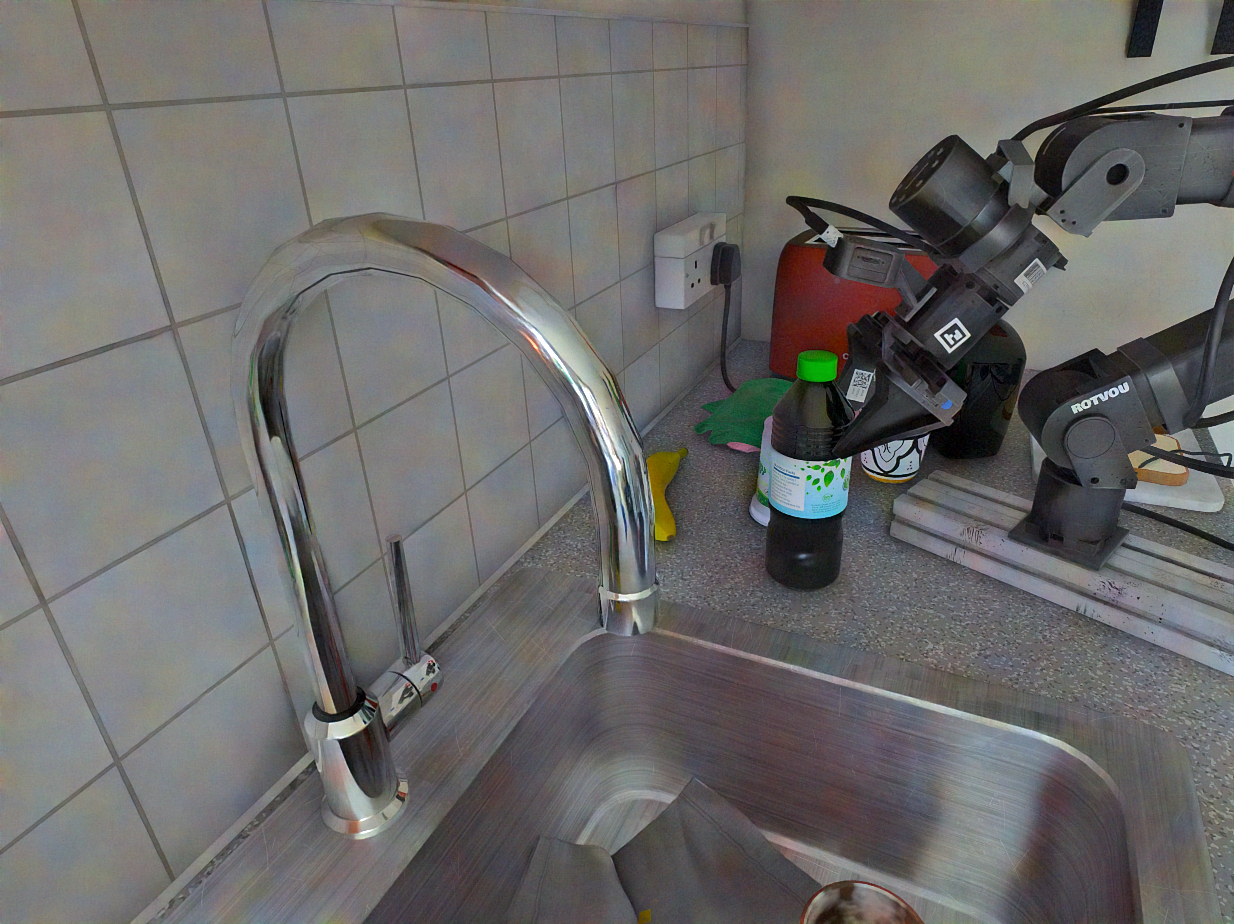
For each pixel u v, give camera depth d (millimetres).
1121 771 477
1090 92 941
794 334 1023
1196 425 555
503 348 649
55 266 331
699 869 607
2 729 341
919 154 1051
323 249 288
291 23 416
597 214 758
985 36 964
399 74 493
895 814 578
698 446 913
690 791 659
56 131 323
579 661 612
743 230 1202
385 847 453
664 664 626
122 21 339
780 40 1067
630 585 293
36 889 366
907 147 1054
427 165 530
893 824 582
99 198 343
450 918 489
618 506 278
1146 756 486
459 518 631
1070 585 618
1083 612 611
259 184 415
